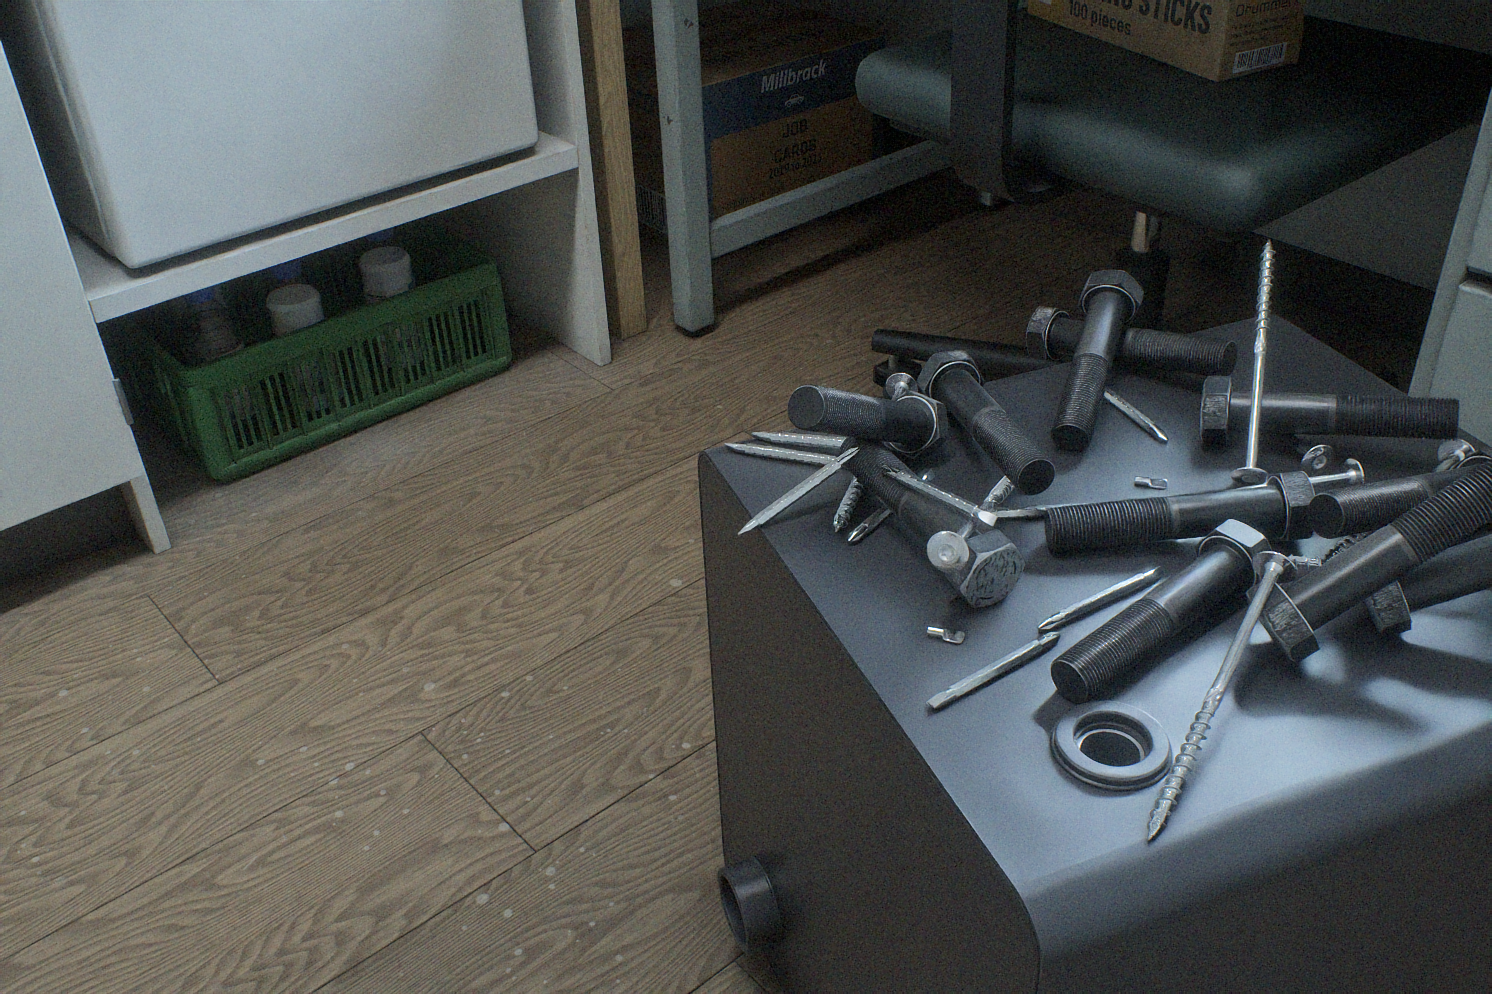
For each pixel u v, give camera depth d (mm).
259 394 1524
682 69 1590
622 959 1001
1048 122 1128
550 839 1098
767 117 1935
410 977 994
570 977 990
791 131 1974
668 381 1703
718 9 2144
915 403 794
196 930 1035
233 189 1331
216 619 1345
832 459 799
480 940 1019
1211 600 662
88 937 1033
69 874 1084
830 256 1989
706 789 1137
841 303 1863
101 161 1240
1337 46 1237
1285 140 1049
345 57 1350
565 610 1338
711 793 1133
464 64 1439
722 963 995
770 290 1904
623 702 1227
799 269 1957
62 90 1236
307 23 1311
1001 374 1490
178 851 1100
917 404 794
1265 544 673
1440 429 750
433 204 1482
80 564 1428
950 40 1290
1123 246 1983
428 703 1235
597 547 1421
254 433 1540
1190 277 1893
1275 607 630
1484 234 932
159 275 1322
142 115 1246
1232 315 1797
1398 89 1136
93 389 1300
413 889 1061
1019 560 685
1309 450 767
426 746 1190
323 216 1428
